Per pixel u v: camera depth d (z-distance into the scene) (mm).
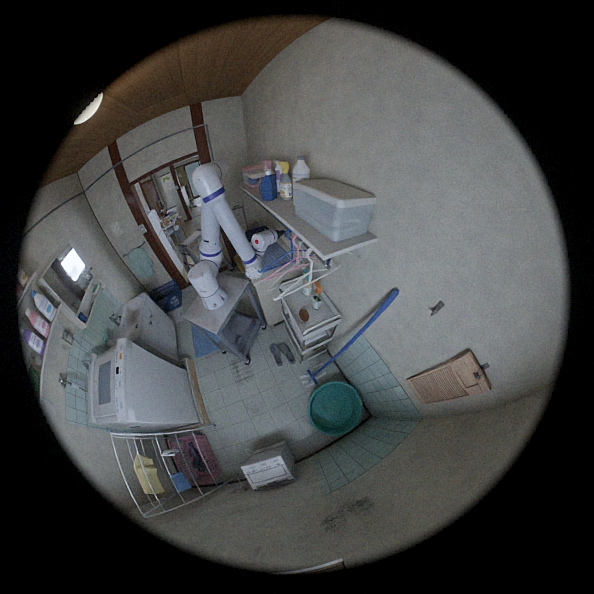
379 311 611
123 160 594
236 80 434
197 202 5458
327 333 1317
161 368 928
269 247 1431
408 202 351
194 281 805
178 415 803
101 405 323
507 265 134
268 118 693
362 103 242
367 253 616
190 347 1618
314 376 1349
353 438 865
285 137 685
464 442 155
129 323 1105
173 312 1909
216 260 966
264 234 893
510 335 137
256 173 910
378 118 248
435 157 198
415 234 380
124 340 639
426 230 339
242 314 1659
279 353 1561
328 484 416
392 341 649
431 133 160
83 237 568
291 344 1663
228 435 1047
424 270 397
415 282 446
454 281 305
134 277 1551
